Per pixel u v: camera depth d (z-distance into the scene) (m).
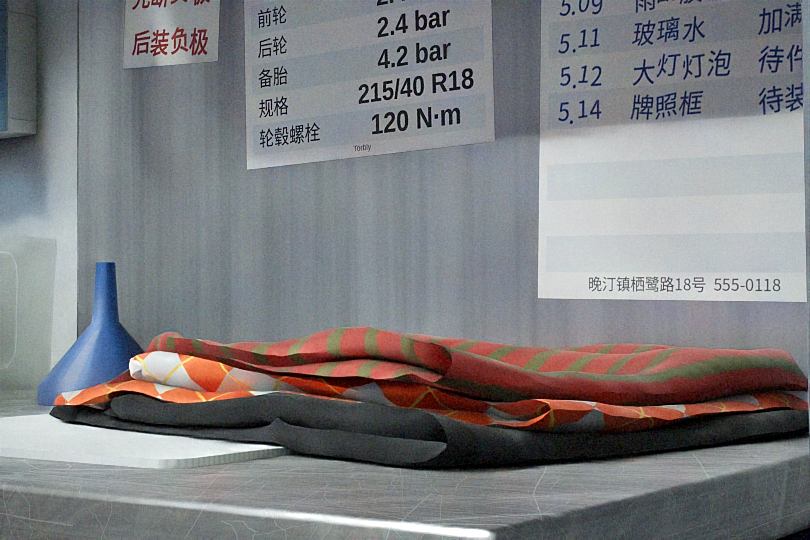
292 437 0.566
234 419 0.603
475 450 0.505
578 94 0.847
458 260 0.896
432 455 0.505
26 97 1.182
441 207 0.904
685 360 0.633
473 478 0.489
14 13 1.174
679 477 0.487
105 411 0.685
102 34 1.098
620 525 0.428
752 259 0.780
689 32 0.805
